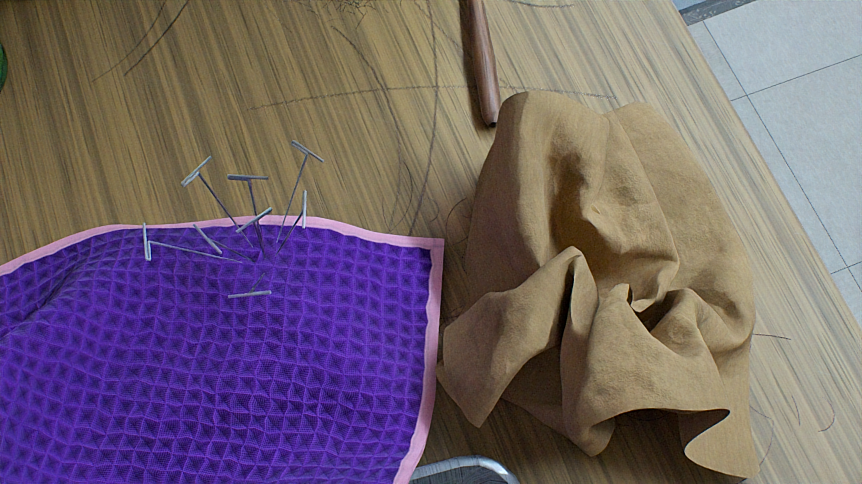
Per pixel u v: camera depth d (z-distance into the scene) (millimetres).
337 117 549
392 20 575
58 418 458
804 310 503
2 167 539
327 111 551
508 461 474
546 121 471
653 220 482
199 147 543
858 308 1432
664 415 482
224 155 541
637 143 528
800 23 1628
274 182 534
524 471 472
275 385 470
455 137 544
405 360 486
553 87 556
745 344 483
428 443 478
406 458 460
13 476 435
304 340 474
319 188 532
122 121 550
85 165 539
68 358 464
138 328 481
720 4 1639
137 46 569
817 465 472
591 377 405
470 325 466
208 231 507
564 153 475
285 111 551
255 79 560
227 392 468
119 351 476
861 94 1574
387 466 457
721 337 469
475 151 540
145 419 464
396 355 486
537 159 464
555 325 437
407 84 557
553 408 452
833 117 1558
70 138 546
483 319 459
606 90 555
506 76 559
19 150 543
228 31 573
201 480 467
